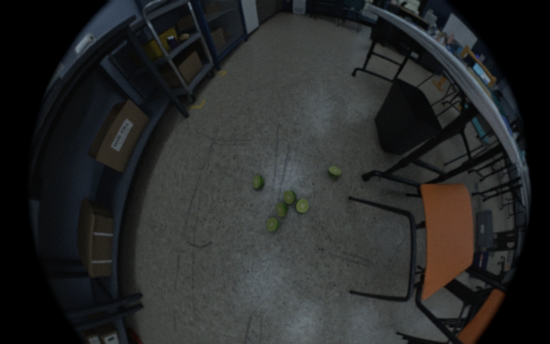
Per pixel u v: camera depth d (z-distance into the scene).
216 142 0.879
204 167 0.833
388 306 0.539
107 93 0.488
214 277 0.654
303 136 0.861
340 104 0.936
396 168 0.554
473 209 0.620
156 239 0.714
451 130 0.225
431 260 0.227
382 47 1.413
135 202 0.791
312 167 0.803
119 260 0.656
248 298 0.619
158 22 0.512
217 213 0.752
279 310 0.594
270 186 0.782
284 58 1.157
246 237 0.713
